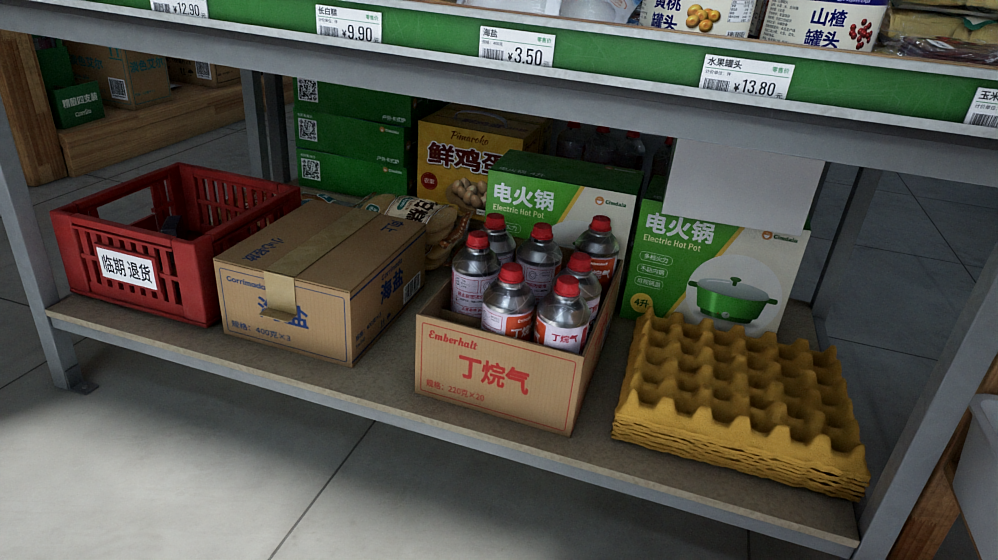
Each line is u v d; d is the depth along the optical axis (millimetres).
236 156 2169
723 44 534
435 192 1465
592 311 866
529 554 879
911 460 676
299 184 1555
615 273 992
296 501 927
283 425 1061
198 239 940
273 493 937
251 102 1393
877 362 1365
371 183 1495
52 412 1048
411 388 916
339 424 1073
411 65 635
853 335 1455
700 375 877
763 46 526
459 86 656
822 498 793
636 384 856
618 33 555
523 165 1124
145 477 945
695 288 1061
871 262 1812
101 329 997
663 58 558
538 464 847
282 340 964
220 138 2320
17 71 1702
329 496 940
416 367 885
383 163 1457
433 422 866
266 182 1154
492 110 1527
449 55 609
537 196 1086
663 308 1097
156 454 985
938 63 502
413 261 1084
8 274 1405
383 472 988
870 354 1391
